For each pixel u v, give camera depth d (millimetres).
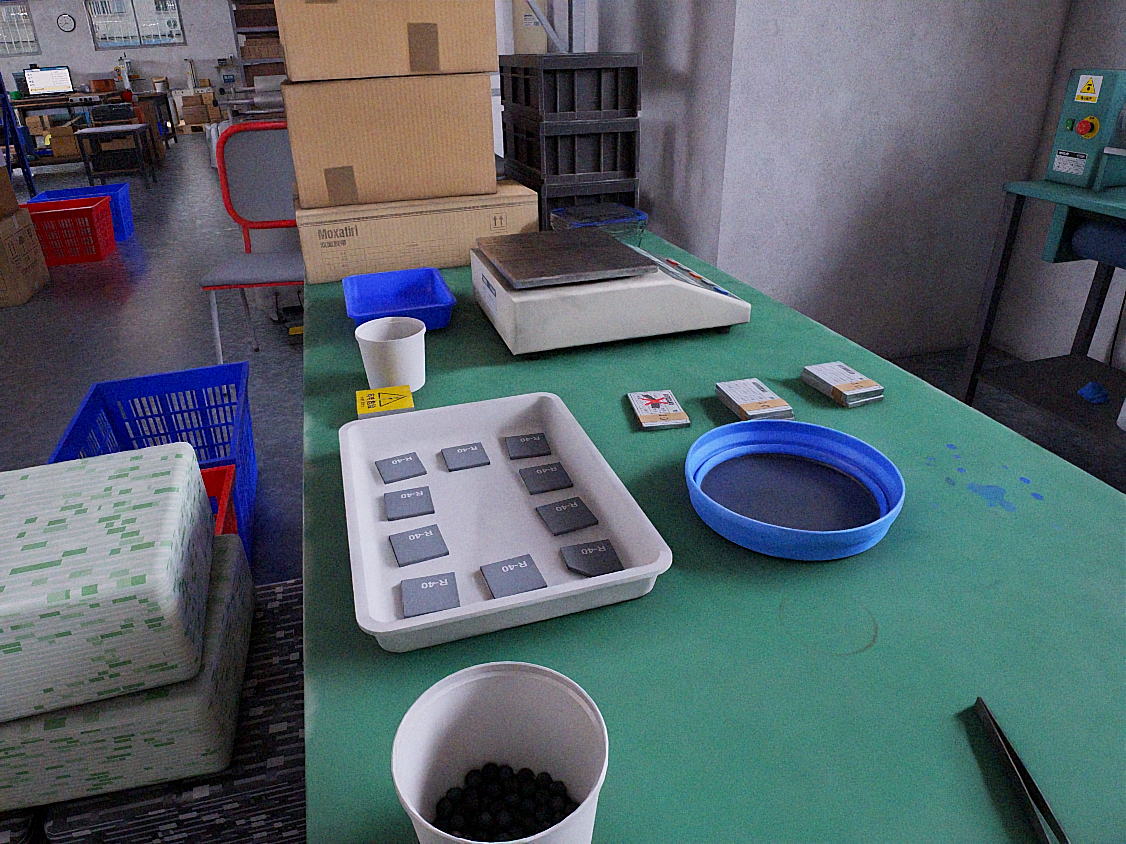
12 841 594
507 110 1516
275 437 2414
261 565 1814
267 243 3203
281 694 734
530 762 379
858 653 467
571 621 501
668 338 967
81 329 3431
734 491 631
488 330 1009
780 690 442
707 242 2493
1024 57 2448
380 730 422
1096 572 528
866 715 423
